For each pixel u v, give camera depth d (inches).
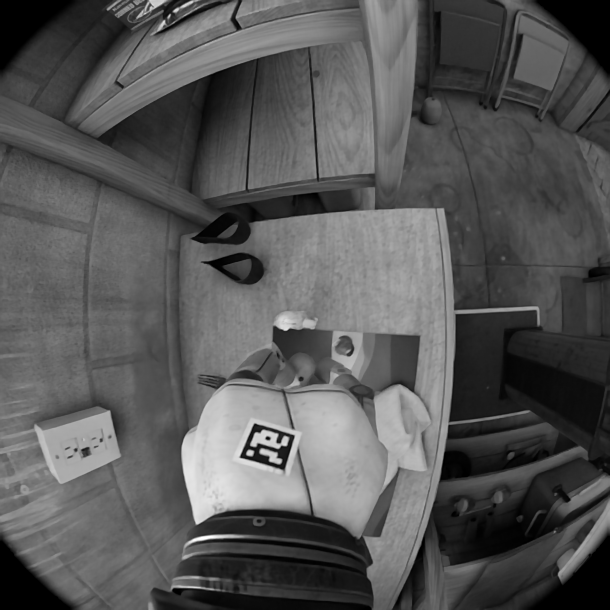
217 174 20.87
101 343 12.93
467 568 12.41
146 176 14.36
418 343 15.91
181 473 18.17
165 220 18.87
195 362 19.92
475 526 25.35
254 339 18.69
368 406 5.94
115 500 10.94
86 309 12.05
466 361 37.35
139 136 14.76
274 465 2.82
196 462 3.13
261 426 3.29
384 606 14.62
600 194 33.97
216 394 3.99
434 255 15.84
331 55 18.60
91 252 12.27
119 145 13.03
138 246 16.20
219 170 20.84
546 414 21.23
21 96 3.95
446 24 23.24
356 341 16.89
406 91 7.50
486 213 45.25
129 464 13.20
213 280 19.63
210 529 2.03
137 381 15.58
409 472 15.68
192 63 6.86
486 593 10.17
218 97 21.50
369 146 17.73
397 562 15.12
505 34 19.60
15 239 6.96
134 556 9.93
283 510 2.40
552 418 19.69
